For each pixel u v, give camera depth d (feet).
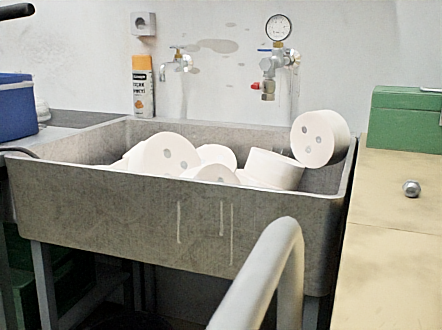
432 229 1.945
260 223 2.517
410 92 3.261
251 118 4.412
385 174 2.755
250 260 0.915
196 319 5.379
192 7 4.302
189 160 3.063
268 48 4.159
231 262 2.669
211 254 2.702
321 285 2.515
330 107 4.114
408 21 3.694
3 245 3.318
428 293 1.444
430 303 1.388
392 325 1.277
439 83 3.744
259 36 4.157
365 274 1.557
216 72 4.404
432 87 3.771
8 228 5.114
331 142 3.462
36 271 3.430
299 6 3.959
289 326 1.388
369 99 3.975
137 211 2.797
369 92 3.958
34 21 4.980
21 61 5.200
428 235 1.883
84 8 4.715
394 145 3.365
